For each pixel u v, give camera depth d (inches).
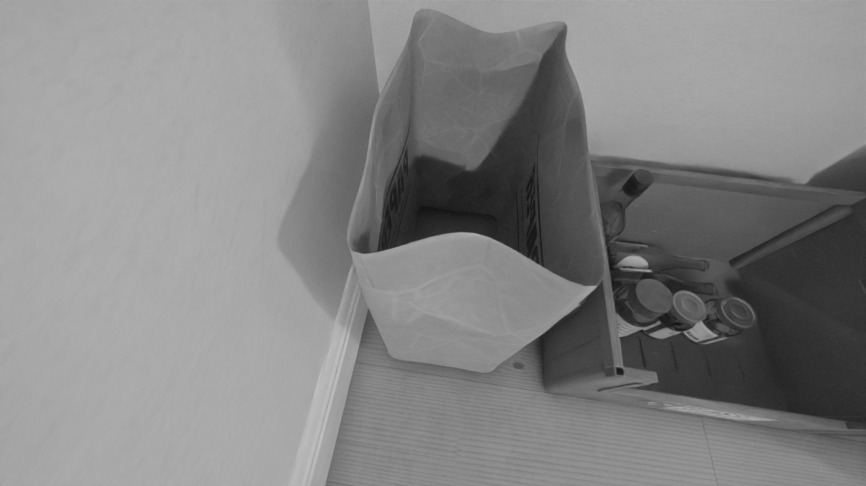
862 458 22.74
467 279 12.52
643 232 27.85
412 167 25.58
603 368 16.42
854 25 16.81
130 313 6.86
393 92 15.20
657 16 17.71
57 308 5.53
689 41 18.53
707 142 24.09
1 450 5.04
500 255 10.78
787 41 17.84
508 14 18.67
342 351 21.65
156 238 7.24
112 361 6.61
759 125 22.33
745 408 19.38
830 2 16.15
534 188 19.25
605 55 19.84
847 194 20.93
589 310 18.90
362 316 25.72
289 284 14.01
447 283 12.81
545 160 17.53
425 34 18.25
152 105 6.76
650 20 17.92
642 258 27.40
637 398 20.91
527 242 20.03
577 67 20.71
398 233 23.71
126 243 6.57
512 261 10.64
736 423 23.67
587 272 11.05
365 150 22.81
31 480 5.49
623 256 27.47
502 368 25.25
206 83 8.08
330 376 20.19
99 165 5.90
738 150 24.30
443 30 17.65
